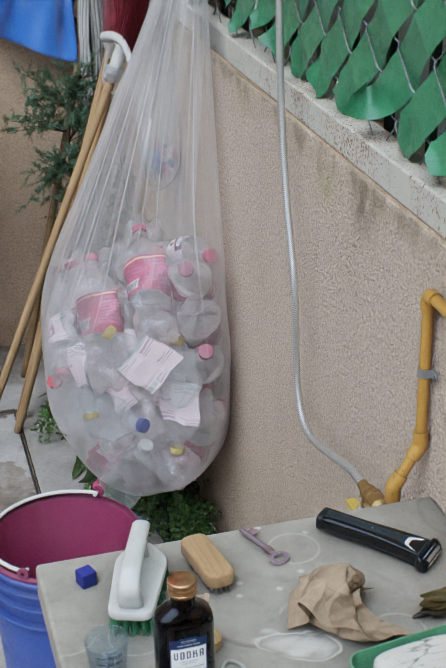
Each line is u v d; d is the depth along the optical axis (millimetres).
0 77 3660
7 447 3448
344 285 1972
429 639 1410
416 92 1675
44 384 3772
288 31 2157
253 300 2488
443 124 2093
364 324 1909
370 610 1516
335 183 1950
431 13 1601
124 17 3010
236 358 2676
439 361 1658
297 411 2136
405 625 1490
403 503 1722
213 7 2935
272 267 2334
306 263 2139
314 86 2040
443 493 1703
